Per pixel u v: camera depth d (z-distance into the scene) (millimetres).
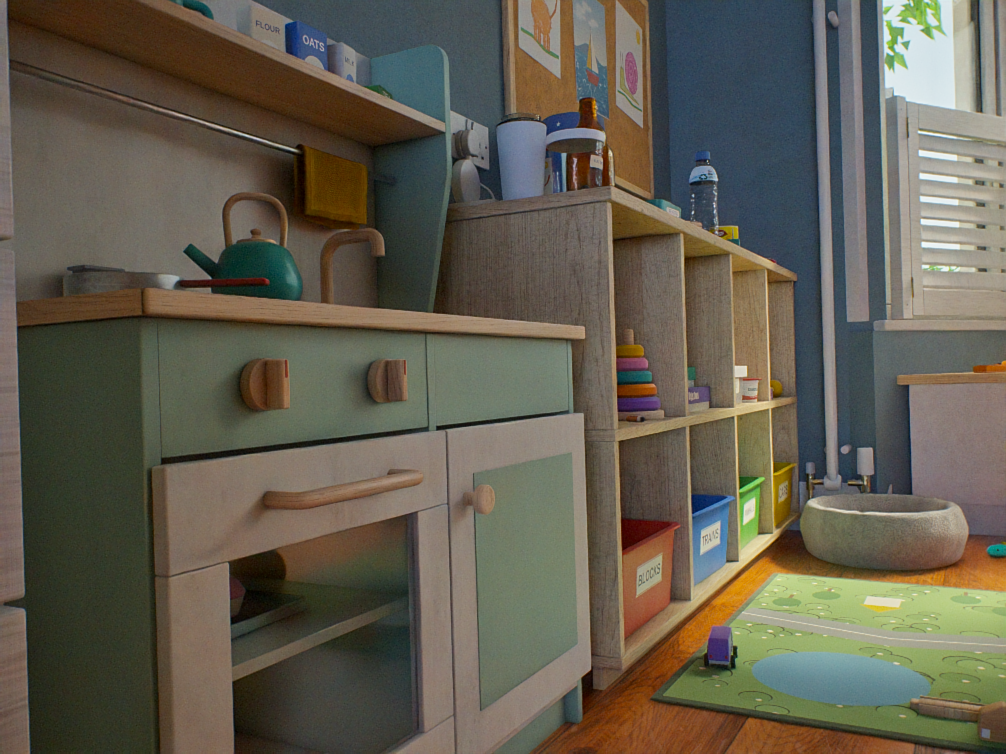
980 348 2705
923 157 2555
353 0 1394
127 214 976
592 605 1330
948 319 2729
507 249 1392
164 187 1021
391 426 853
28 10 844
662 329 1646
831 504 2351
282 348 723
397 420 862
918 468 2512
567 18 2095
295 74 1041
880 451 2491
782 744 1133
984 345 2715
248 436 687
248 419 687
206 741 619
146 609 601
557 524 1131
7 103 362
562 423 1156
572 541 1171
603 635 1322
